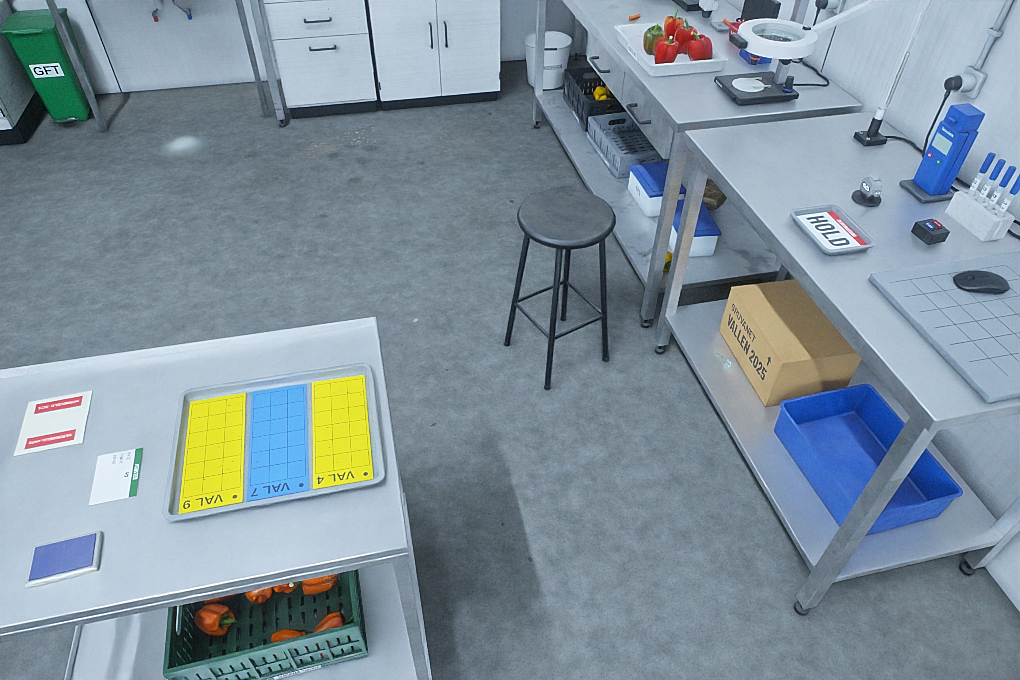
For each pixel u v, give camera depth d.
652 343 2.676
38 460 1.216
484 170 3.593
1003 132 1.751
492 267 3.007
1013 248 1.654
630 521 2.112
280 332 1.434
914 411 1.316
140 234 3.151
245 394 1.325
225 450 1.229
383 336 2.687
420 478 2.216
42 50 3.622
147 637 1.643
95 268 2.969
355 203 3.356
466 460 2.268
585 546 2.050
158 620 1.673
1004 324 1.431
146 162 3.610
